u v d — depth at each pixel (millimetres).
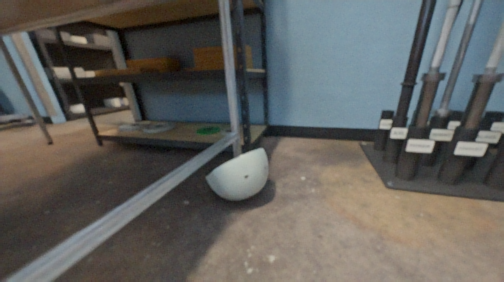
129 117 2493
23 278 251
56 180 926
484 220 579
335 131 1316
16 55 2003
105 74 1196
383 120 1012
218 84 1447
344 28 1088
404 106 838
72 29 2665
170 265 478
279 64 1264
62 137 1677
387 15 1012
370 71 1128
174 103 1634
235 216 638
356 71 1149
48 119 2254
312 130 1361
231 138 822
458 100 1057
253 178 603
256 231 572
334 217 616
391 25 1022
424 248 496
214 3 1069
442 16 952
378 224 580
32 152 1330
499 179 691
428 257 472
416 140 704
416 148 714
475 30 936
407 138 718
